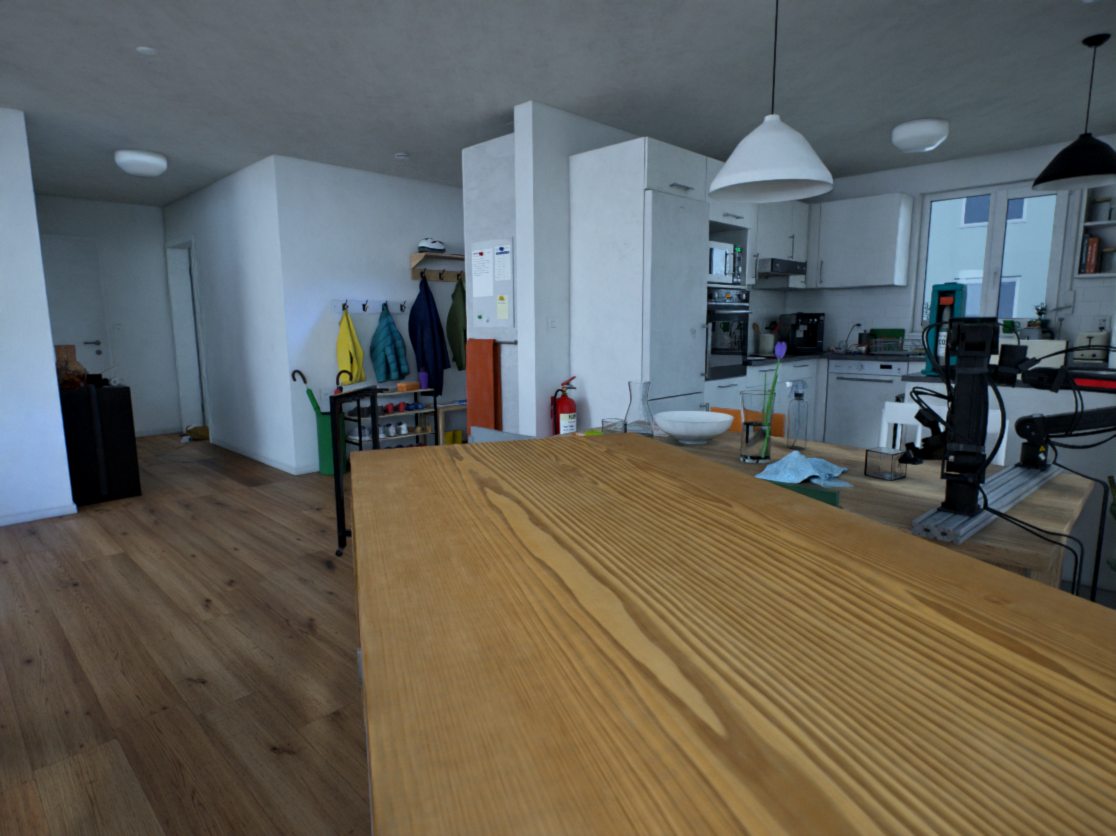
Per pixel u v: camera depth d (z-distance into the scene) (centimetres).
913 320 535.7
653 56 297.5
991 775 27.9
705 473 83.8
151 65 303.5
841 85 336.2
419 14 255.3
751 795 26.9
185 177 534.9
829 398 526.0
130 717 192.5
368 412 503.3
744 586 48.0
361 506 69.9
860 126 407.8
